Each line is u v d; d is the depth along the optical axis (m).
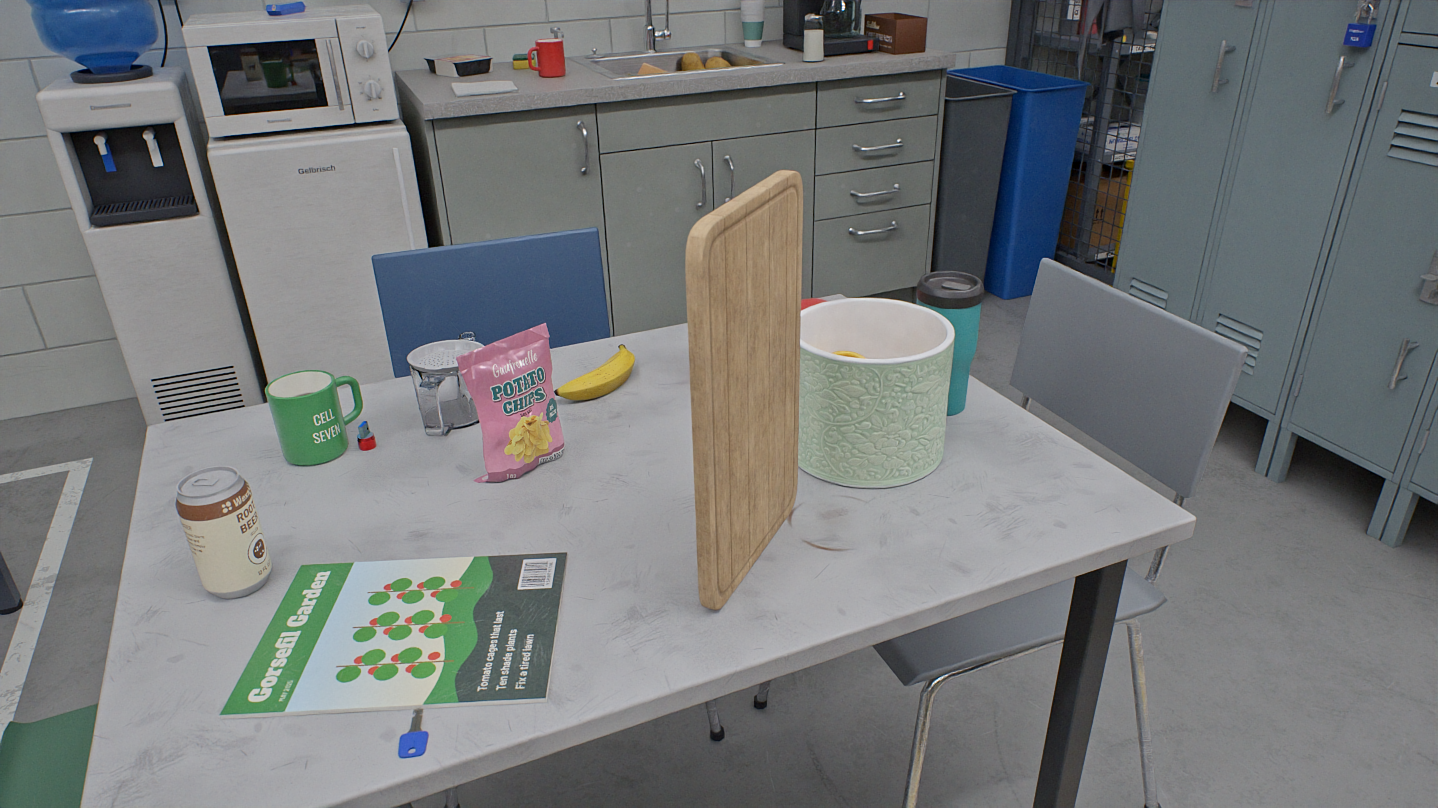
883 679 1.873
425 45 2.946
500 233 2.690
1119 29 3.098
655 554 1.009
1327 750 1.691
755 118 2.838
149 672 0.871
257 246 2.474
